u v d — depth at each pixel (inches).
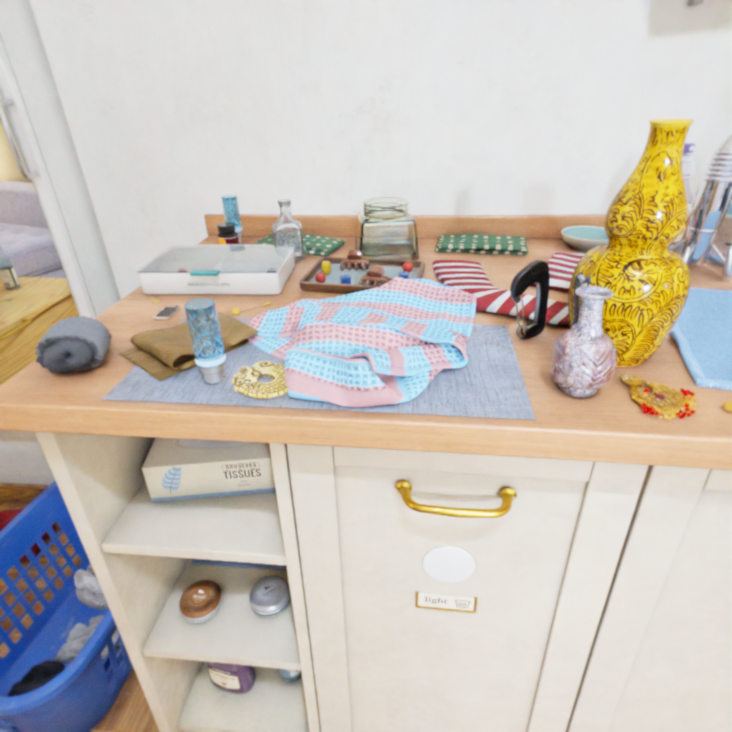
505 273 33.85
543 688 29.95
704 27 34.05
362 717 34.41
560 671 28.96
